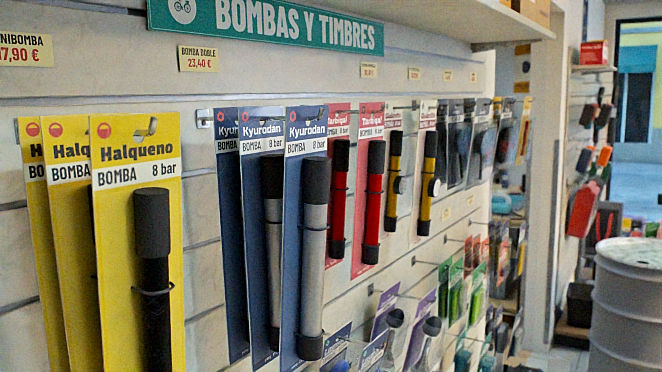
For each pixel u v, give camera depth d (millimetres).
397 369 1324
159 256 413
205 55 691
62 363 475
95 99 574
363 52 1046
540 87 3347
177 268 467
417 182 1028
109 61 574
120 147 397
